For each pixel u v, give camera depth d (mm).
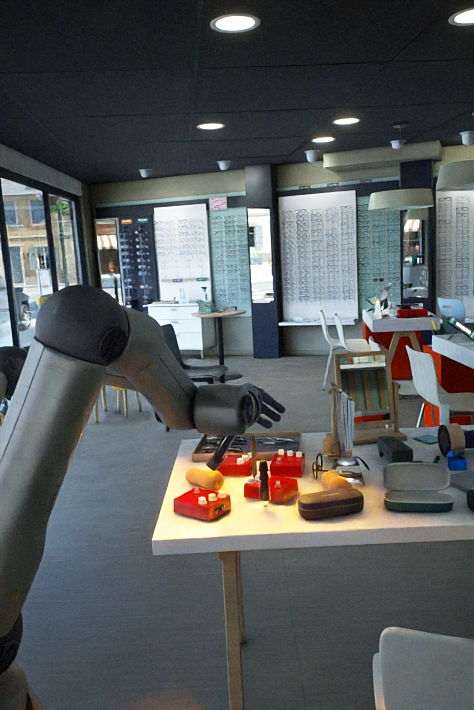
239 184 8450
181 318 8542
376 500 1627
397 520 1504
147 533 3265
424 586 2624
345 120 5607
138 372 763
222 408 880
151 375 780
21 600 703
